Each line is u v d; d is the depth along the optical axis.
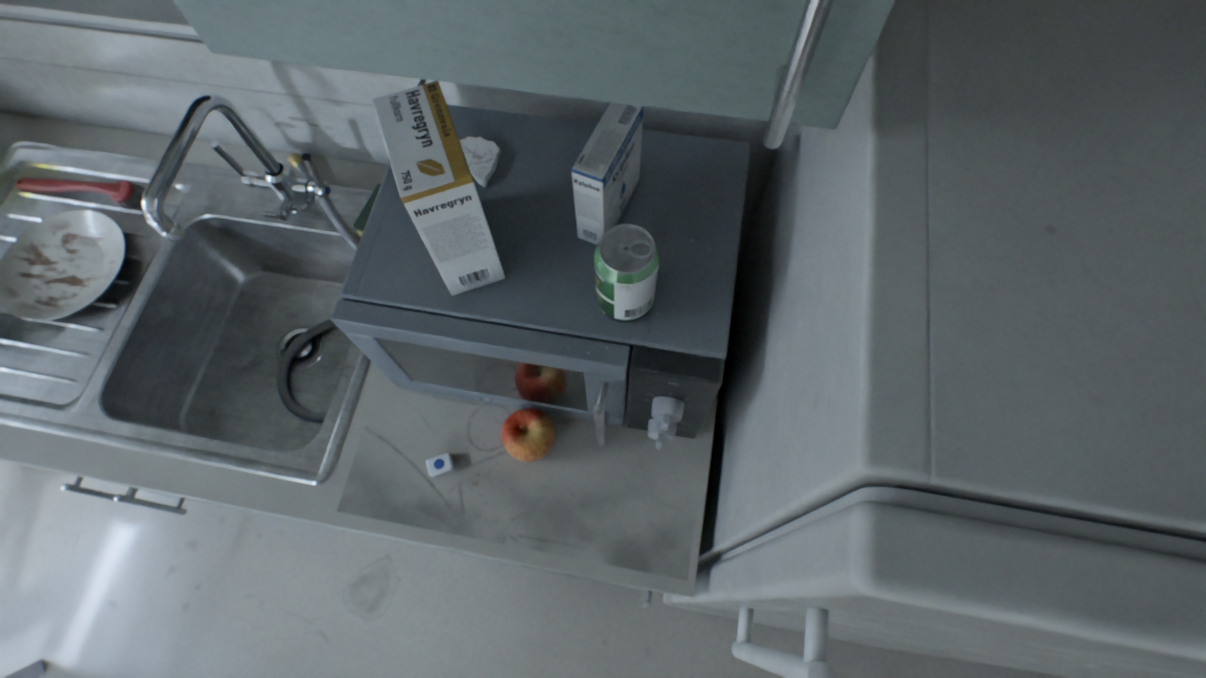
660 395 0.751
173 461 0.931
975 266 0.395
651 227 0.754
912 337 0.379
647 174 0.783
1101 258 0.395
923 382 0.368
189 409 1.142
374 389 0.964
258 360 1.174
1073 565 0.331
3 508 1.821
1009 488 0.343
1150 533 0.347
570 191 0.777
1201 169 0.417
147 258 1.072
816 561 0.401
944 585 0.330
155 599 1.713
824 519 0.405
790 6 0.347
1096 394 0.362
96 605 1.712
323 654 1.647
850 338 0.406
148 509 1.806
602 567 0.855
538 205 0.771
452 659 1.633
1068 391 0.363
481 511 0.889
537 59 0.416
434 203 0.573
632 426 0.900
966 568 0.332
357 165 1.127
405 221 0.768
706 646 1.625
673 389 0.722
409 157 0.567
